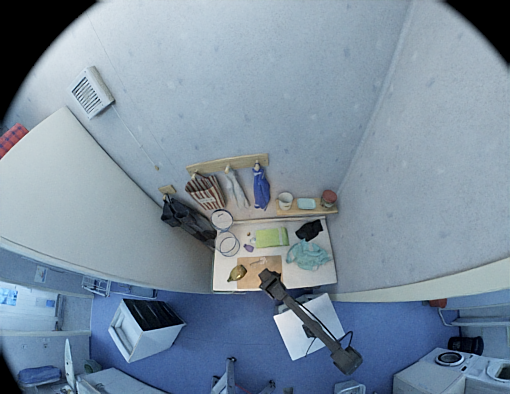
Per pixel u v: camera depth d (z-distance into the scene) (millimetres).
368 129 436
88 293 1464
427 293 251
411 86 164
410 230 340
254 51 203
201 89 290
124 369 1088
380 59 169
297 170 703
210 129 446
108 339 1272
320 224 1145
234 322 1616
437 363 789
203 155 559
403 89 195
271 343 1500
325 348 1436
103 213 396
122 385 746
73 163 201
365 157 522
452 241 189
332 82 288
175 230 1042
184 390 1125
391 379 1075
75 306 1393
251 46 187
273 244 1060
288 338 800
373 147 448
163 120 351
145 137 386
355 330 1500
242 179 742
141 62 133
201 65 215
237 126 454
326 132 488
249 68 253
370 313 1575
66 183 191
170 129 396
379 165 444
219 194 742
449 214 193
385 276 470
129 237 570
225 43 168
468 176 123
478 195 108
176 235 1054
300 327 828
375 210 525
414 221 319
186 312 1648
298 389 1202
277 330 1571
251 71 263
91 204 325
